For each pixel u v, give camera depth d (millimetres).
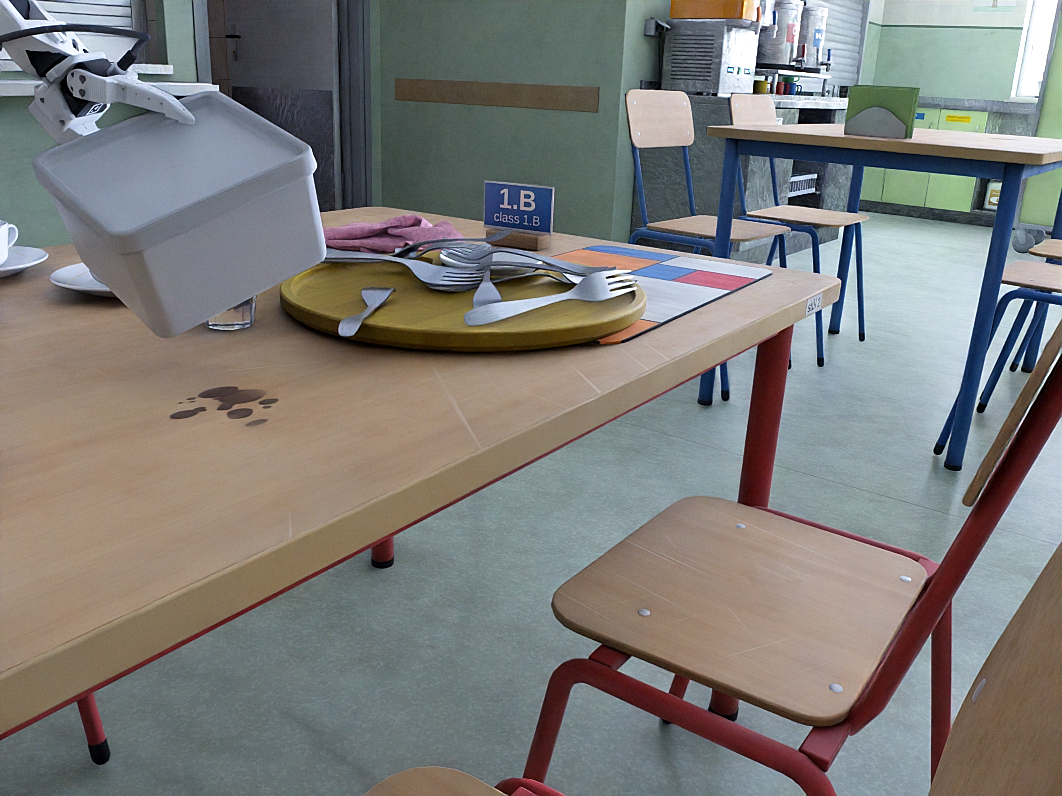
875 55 7089
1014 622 382
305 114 5220
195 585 385
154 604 369
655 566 930
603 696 1319
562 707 819
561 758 1193
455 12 4668
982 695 361
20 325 750
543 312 812
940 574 651
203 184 609
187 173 620
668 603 864
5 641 339
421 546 1720
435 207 5087
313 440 540
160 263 577
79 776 1119
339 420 573
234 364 673
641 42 4265
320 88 5096
